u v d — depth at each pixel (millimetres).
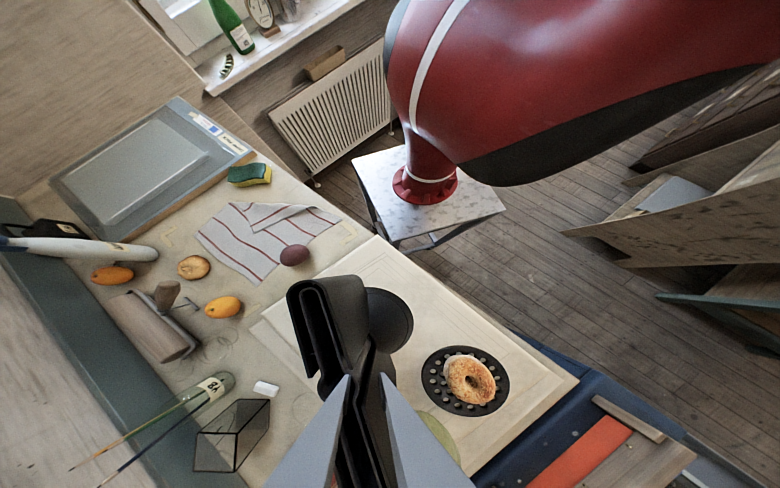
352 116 1080
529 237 1237
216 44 601
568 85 103
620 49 86
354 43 845
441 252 1264
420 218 479
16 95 419
